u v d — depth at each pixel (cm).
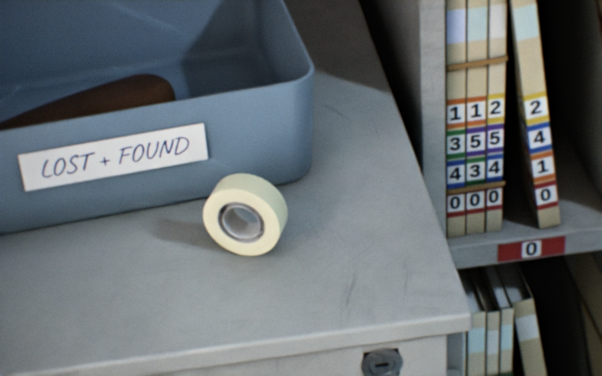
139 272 95.6
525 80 112.6
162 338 89.8
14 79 116.2
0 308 93.4
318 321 90.1
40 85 116.5
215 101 96.9
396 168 103.8
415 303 91.0
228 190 93.5
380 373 91.8
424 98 111.1
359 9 124.8
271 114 98.6
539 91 113.4
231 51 118.9
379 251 95.7
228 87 114.4
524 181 123.3
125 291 94.0
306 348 89.6
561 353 146.0
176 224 99.9
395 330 89.7
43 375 88.1
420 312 90.2
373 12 131.8
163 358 88.6
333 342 89.6
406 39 114.6
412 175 103.0
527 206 124.3
